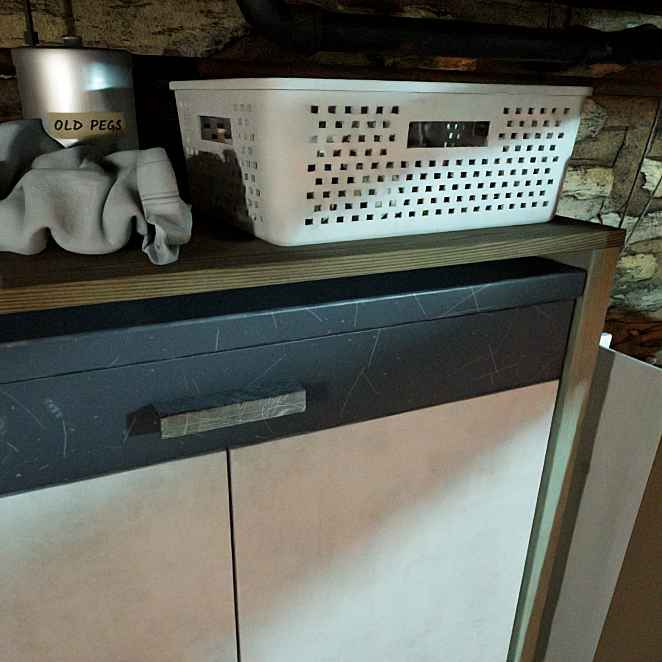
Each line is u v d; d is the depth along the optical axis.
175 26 0.998
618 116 1.472
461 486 0.731
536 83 1.187
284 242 0.572
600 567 0.922
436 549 0.754
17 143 0.569
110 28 0.960
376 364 0.611
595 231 0.668
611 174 1.518
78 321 0.502
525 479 0.776
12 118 0.961
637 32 0.890
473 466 0.727
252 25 0.734
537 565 0.852
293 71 0.989
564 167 0.681
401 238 0.620
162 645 0.629
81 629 0.581
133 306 0.540
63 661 0.585
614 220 1.570
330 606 0.712
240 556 0.629
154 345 0.504
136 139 0.797
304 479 0.627
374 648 0.775
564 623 1.000
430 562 0.758
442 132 0.863
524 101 0.617
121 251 0.551
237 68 0.952
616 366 0.853
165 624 0.621
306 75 1.001
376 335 0.598
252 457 0.590
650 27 0.897
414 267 0.583
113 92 0.742
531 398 0.725
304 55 0.770
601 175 1.499
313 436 0.611
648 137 1.547
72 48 0.701
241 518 0.611
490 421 0.710
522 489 0.781
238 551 0.625
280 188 0.548
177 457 0.556
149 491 0.557
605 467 0.891
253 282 0.520
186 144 0.705
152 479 0.553
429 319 0.614
